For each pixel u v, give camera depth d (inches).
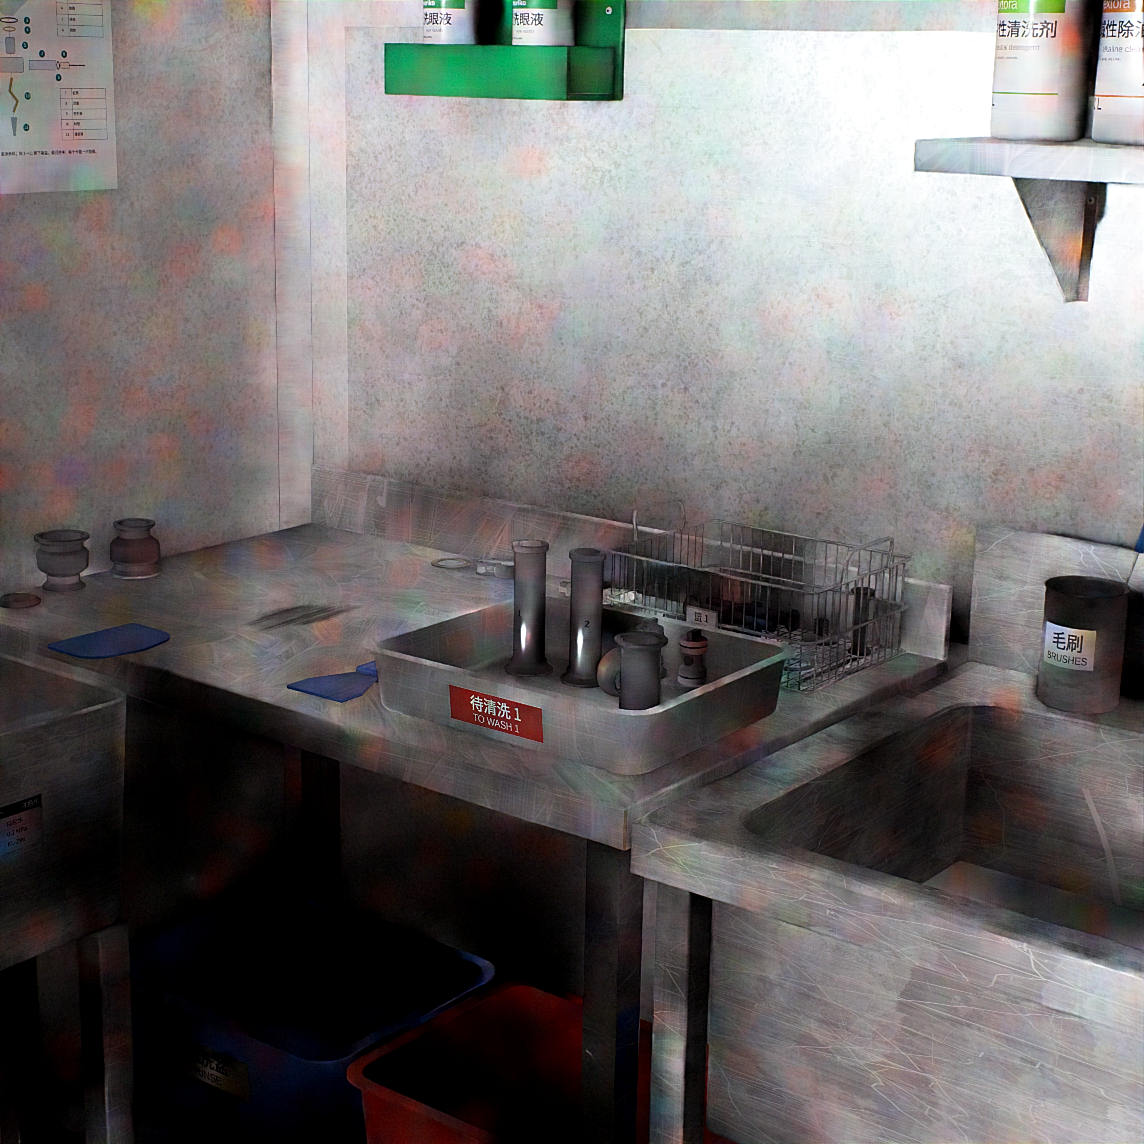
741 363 89.04
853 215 84.17
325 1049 102.42
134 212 96.62
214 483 103.74
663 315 91.19
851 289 84.88
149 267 97.92
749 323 88.38
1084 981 56.24
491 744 72.44
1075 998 56.52
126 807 102.72
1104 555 79.05
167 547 101.93
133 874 103.89
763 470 89.36
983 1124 61.13
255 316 104.02
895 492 85.38
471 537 99.12
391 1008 101.53
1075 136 73.19
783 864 62.12
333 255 103.60
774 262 87.00
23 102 90.47
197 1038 93.45
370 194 101.03
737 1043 66.57
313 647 83.83
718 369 89.86
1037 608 81.29
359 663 81.76
